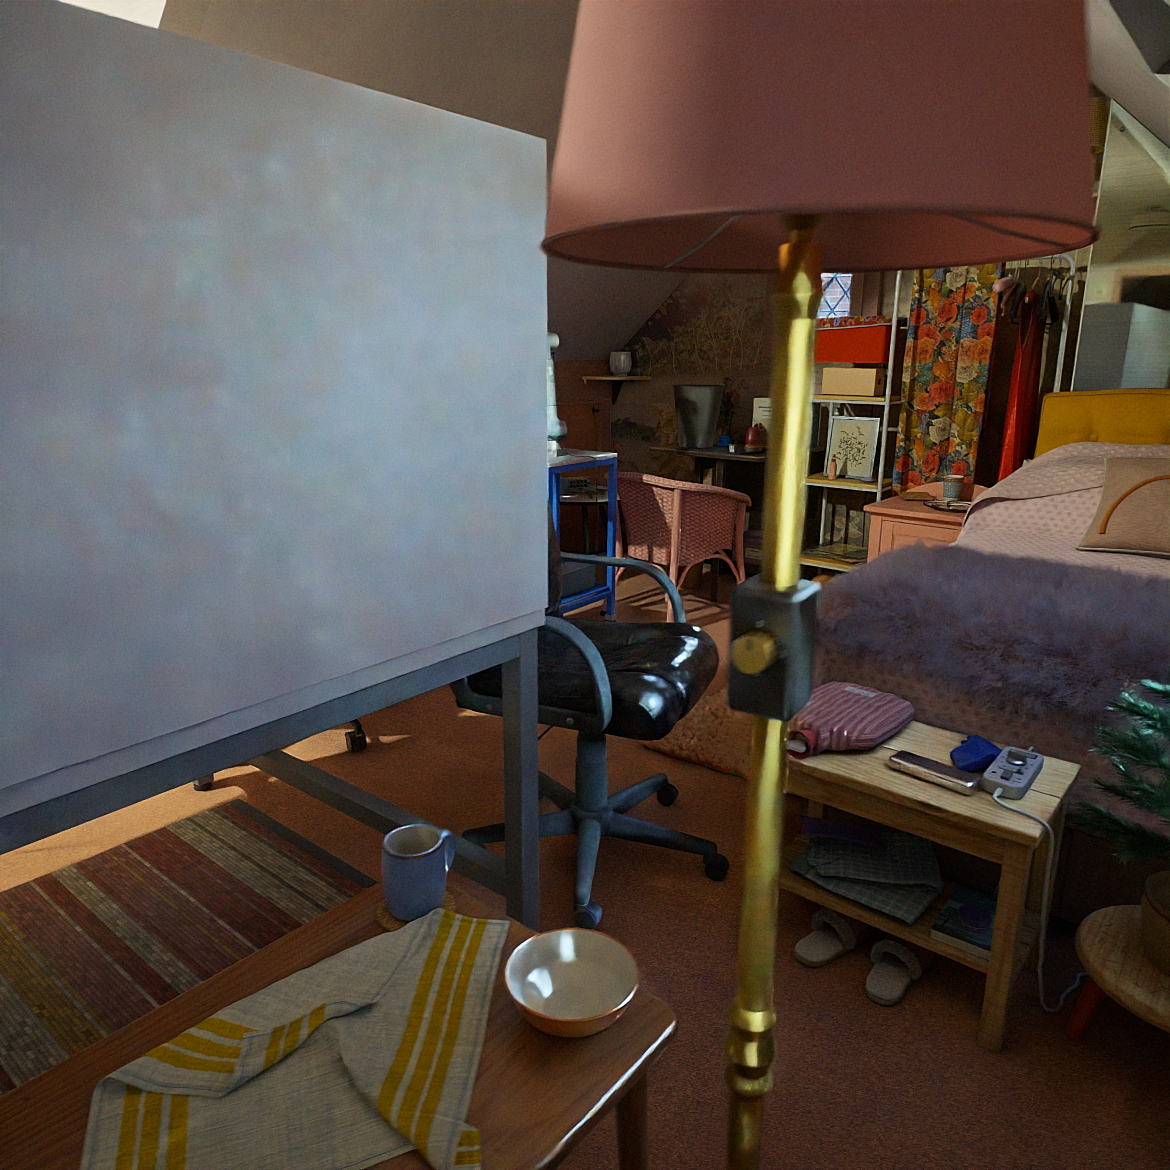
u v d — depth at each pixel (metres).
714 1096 1.476
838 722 1.727
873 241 0.691
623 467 5.328
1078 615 1.793
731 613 0.611
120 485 0.959
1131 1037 1.610
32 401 0.879
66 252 0.882
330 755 2.708
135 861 2.134
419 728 2.905
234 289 1.025
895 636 1.913
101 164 0.894
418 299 1.238
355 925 1.092
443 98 2.844
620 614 4.182
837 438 4.153
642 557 4.020
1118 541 2.516
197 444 1.020
